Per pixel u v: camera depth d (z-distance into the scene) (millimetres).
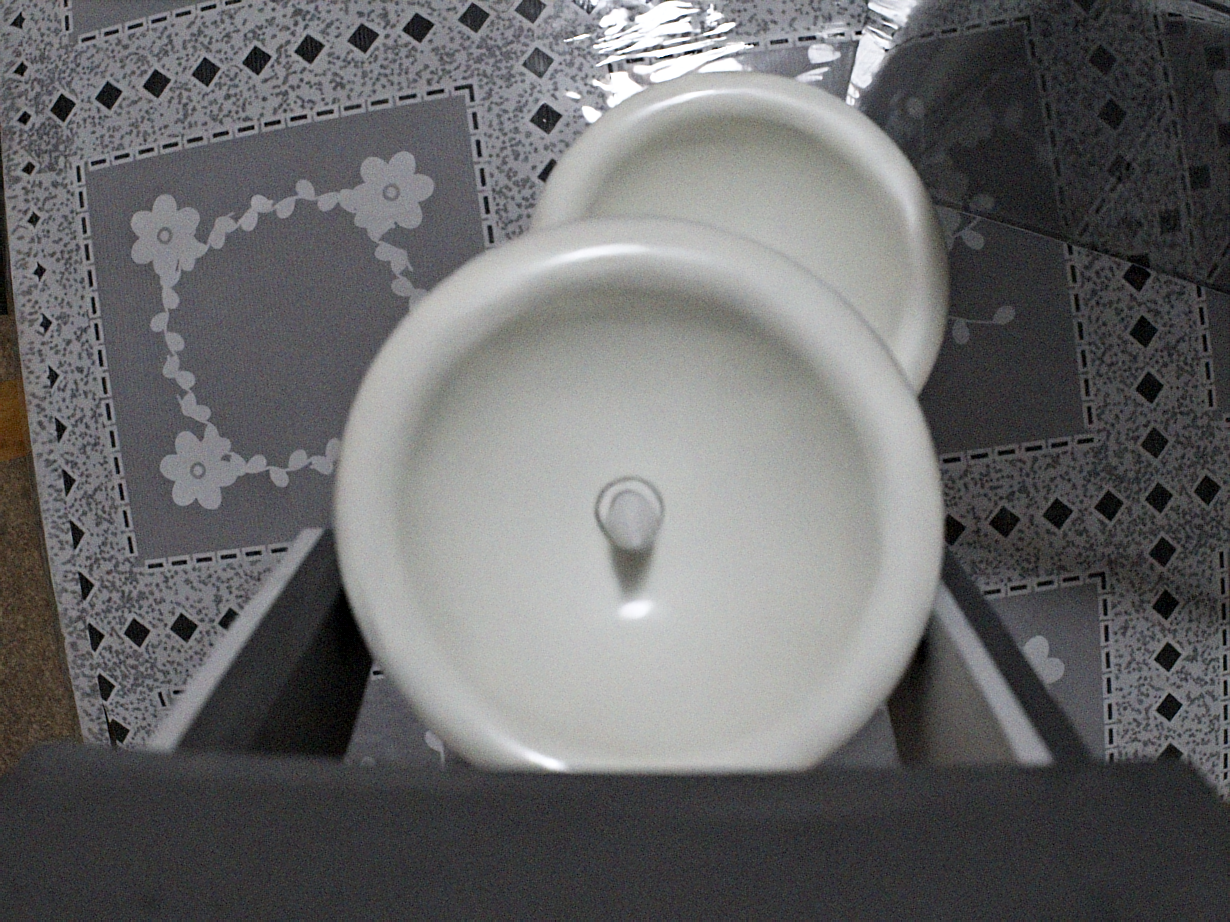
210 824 61
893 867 59
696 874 59
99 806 62
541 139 254
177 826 61
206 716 88
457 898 57
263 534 266
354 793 65
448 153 256
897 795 64
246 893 56
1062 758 82
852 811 63
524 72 253
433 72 254
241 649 100
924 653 111
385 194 257
